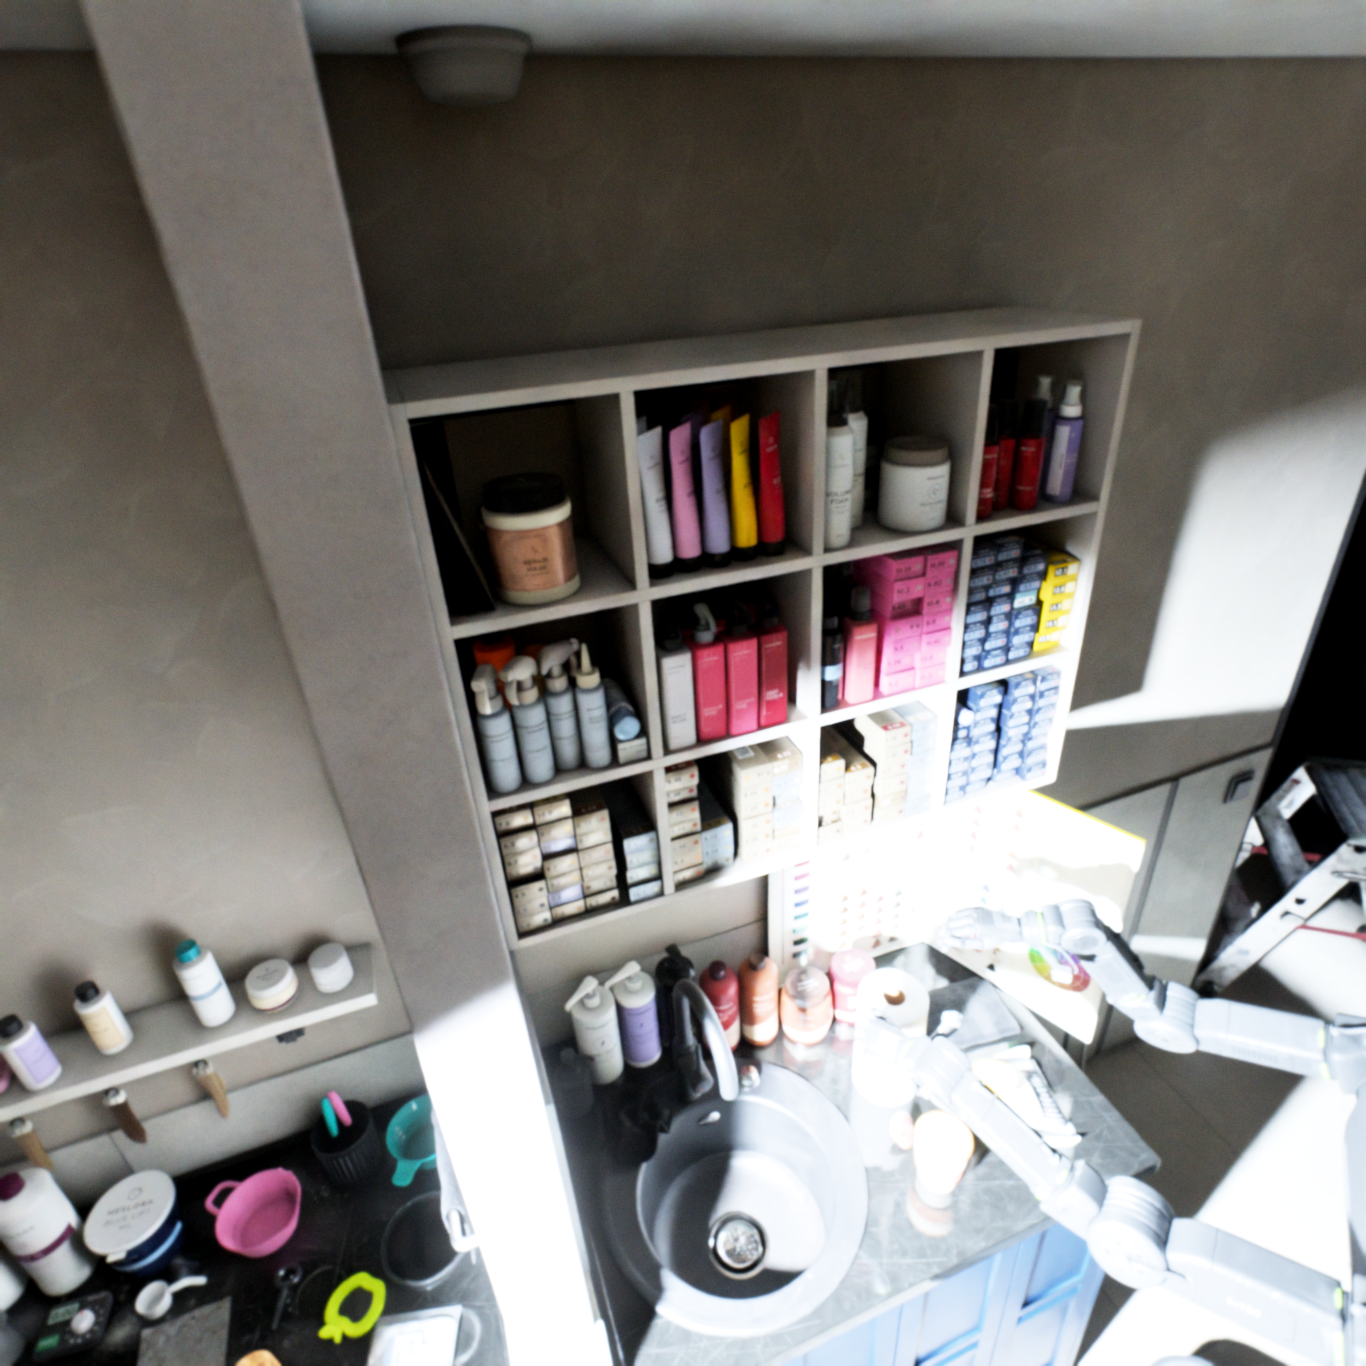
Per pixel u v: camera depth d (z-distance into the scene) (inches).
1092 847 58.52
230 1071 56.49
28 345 35.95
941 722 52.20
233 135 17.31
